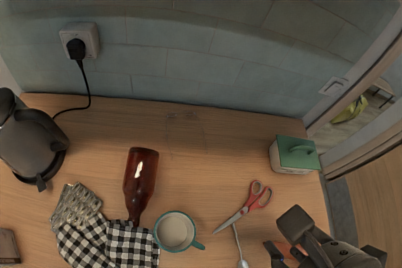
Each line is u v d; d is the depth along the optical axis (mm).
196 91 564
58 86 509
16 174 359
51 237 330
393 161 929
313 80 511
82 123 497
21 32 320
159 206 432
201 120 584
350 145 1381
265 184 516
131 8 331
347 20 325
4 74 430
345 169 1415
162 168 483
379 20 296
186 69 488
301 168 491
